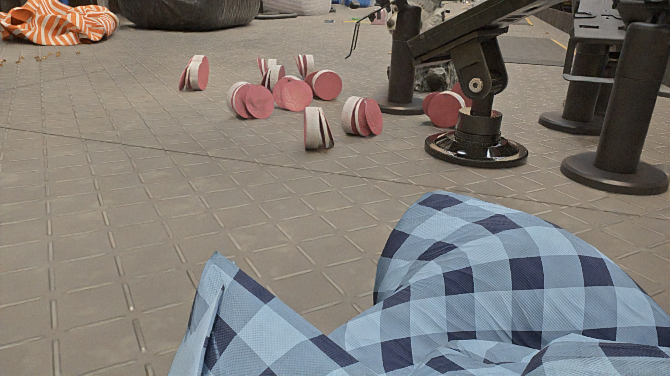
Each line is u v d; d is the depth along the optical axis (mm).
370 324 201
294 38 1891
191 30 1992
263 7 3268
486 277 201
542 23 3499
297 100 801
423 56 611
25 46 1405
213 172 534
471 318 200
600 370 113
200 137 651
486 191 512
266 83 907
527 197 501
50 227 404
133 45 1515
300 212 448
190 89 935
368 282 346
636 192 514
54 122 692
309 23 2659
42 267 348
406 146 648
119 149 594
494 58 606
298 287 337
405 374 191
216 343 153
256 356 143
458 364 182
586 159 584
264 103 754
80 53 1318
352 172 549
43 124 681
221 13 1988
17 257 359
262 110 751
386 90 997
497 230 214
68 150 583
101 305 310
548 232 211
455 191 509
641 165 570
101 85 939
